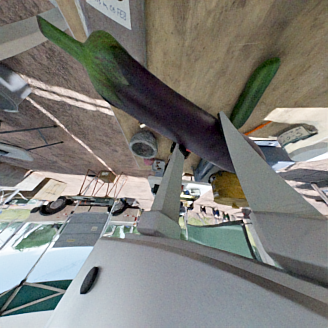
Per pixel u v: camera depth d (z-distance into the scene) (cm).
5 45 47.2
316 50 27.8
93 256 6.2
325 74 30.8
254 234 76.7
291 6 23.9
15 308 227.5
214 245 123.2
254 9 23.8
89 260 6.2
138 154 49.1
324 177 206.5
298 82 31.6
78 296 5.2
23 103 146.8
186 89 32.5
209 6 23.5
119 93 7.4
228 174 49.7
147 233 6.5
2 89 110.2
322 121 39.8
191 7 23.6
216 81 30.8
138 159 69.5
